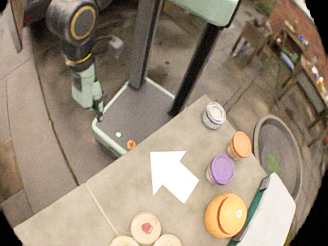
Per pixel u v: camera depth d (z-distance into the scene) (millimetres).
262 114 1777
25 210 740
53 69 1422
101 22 1980
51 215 257
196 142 435
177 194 353
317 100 2353
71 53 231
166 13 2484
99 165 1097
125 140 963
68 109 1253
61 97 1291
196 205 347
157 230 286
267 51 2979
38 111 1164
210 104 463
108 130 969
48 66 1427
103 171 344
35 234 216
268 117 702
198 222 325
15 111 1087
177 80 1689
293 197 506
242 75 2075
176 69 1774
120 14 2181
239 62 2238
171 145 415
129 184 344
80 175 1023
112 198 319
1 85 1153
